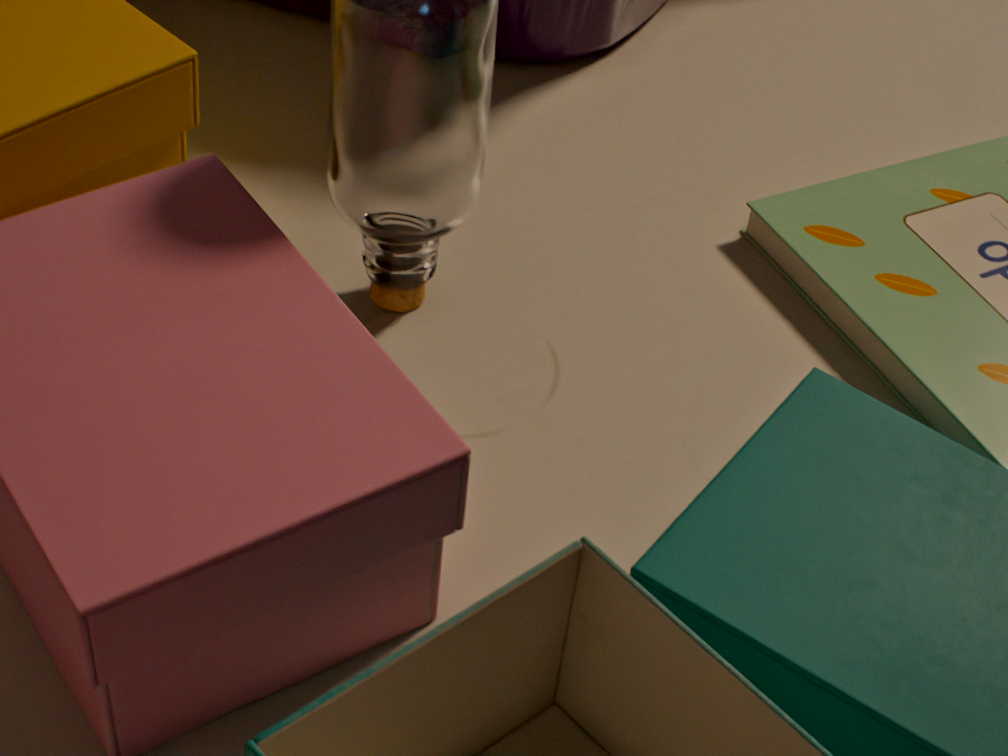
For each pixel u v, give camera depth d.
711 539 0.349
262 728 0.332
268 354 0.334
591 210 0.473
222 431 0.317
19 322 0.335
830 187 0.474
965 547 0.354
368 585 0.333
